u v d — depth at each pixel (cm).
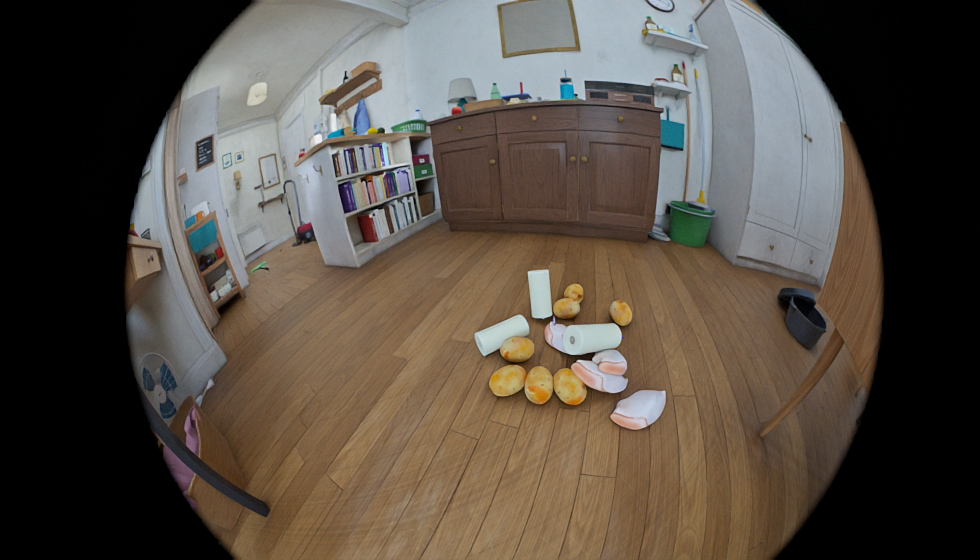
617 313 68.1
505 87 138.9
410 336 74.5
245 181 197.2
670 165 129.9
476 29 110.7
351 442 40.5
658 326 67.6
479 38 116.0
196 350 36.1
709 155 110.8
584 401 49.5
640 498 26.9
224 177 149.6
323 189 108.7
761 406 30.9
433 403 52.0
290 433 37.9
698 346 56.5
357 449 39.2
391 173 146.8
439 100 157.5
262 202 241.9
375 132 119.8
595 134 106.1
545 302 73.4
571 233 146.9
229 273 101.4
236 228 203.2
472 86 131.3
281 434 36.6
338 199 109.1
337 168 103.3
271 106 163.2
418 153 189.5
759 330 53.6
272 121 201.5
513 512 29.4
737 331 56.9
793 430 17.8
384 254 148.4
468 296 93.5
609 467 34.6
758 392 34.8
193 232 54.2
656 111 84.5
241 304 107.7
